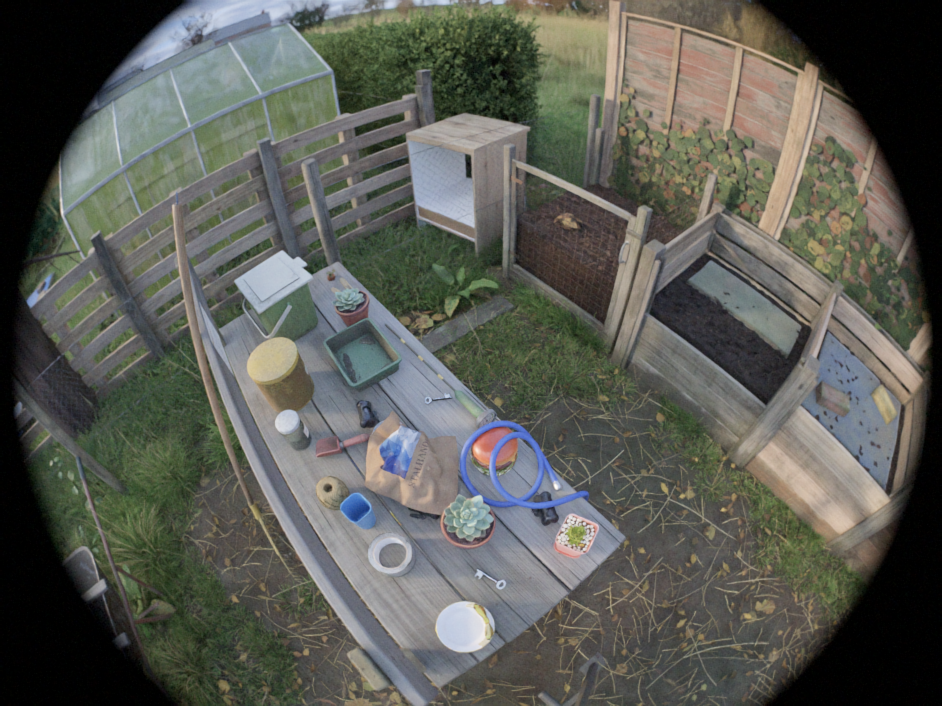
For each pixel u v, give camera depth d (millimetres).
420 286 2687
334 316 1432
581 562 876
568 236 2304
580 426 2047
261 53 5731
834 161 1341
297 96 5147
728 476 1788
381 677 418
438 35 2455
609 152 2674
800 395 1321
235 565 1571
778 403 1442
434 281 2735
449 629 780
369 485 989
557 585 844
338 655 1335
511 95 2886
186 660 1135
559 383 2199
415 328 2492
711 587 1433
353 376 1251
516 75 2746
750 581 1406
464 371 2282
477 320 2511
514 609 812
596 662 1286
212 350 832
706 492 1746
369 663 432
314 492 1012
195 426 2067
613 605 1456
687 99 1927
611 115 2429
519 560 891
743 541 1550
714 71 1640
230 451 1134
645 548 1611
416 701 406
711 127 1920
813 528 1466
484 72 2609
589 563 873
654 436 1970
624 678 1220
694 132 2045
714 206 2051
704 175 2163
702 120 1939
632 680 1207
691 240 1975
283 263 1304
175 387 2186
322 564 569
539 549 906
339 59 3541
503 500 994
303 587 1505
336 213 3391
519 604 820
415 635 775
